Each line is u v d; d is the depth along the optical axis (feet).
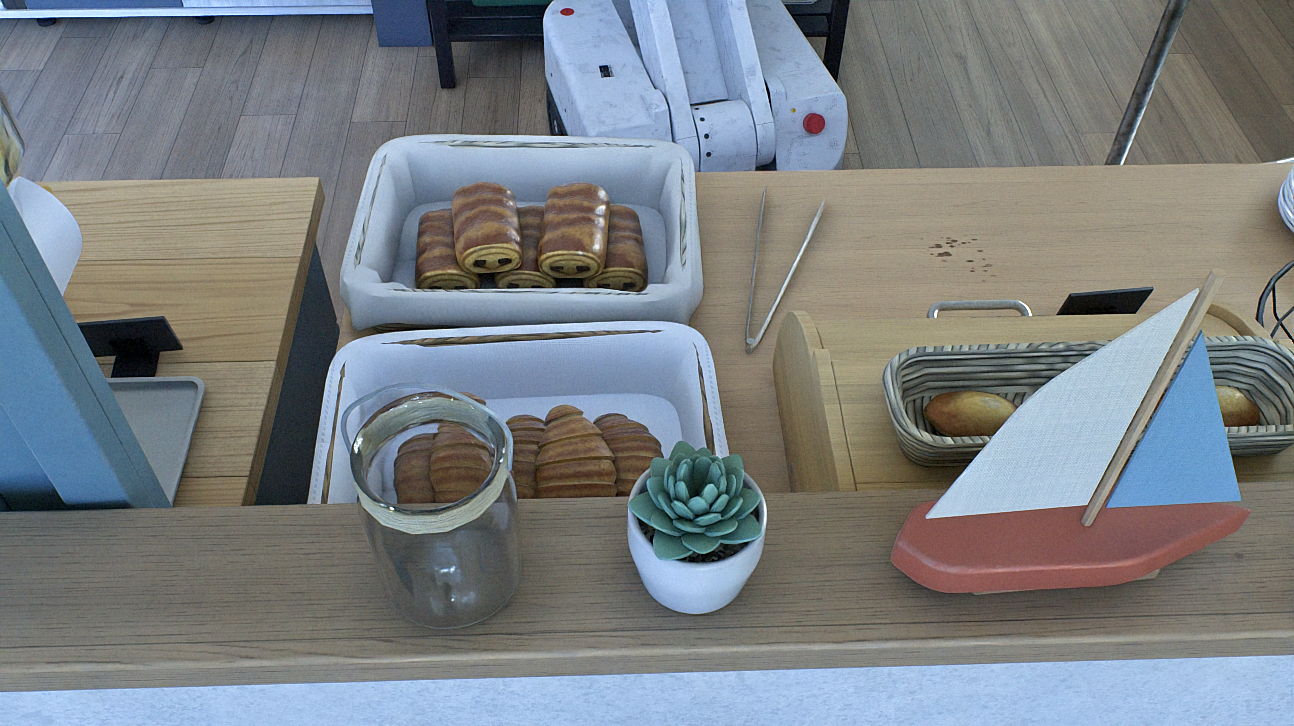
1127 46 9.856
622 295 3.524
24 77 9.434
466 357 3.424
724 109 7.126
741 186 4.263
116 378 3.376
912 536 2.265
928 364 2.745
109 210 3.948
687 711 2.498
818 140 7.318
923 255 4.017
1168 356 1.920
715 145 7.071
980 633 2.269
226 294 3.678
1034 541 2.259
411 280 3.882
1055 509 2.310
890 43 9.861
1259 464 2.685
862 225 4.121
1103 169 4.345
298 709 2.425
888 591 2.331
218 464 3.225
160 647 2.236
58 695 2.340
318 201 4.049
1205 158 8.827
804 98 7.211
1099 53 9.782
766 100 7.144
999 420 2.657
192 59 9.625
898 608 2.305
